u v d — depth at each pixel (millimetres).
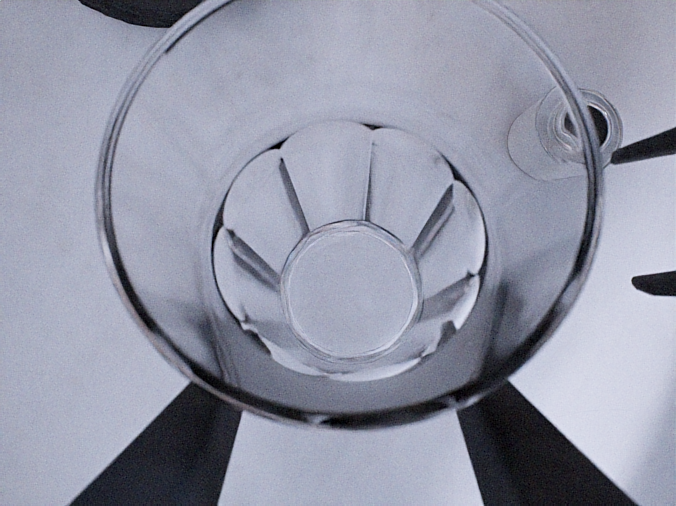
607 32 466
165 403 462
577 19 466
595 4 466
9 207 465
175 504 83
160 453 94
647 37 465
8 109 466
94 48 467
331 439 461
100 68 467
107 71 467
